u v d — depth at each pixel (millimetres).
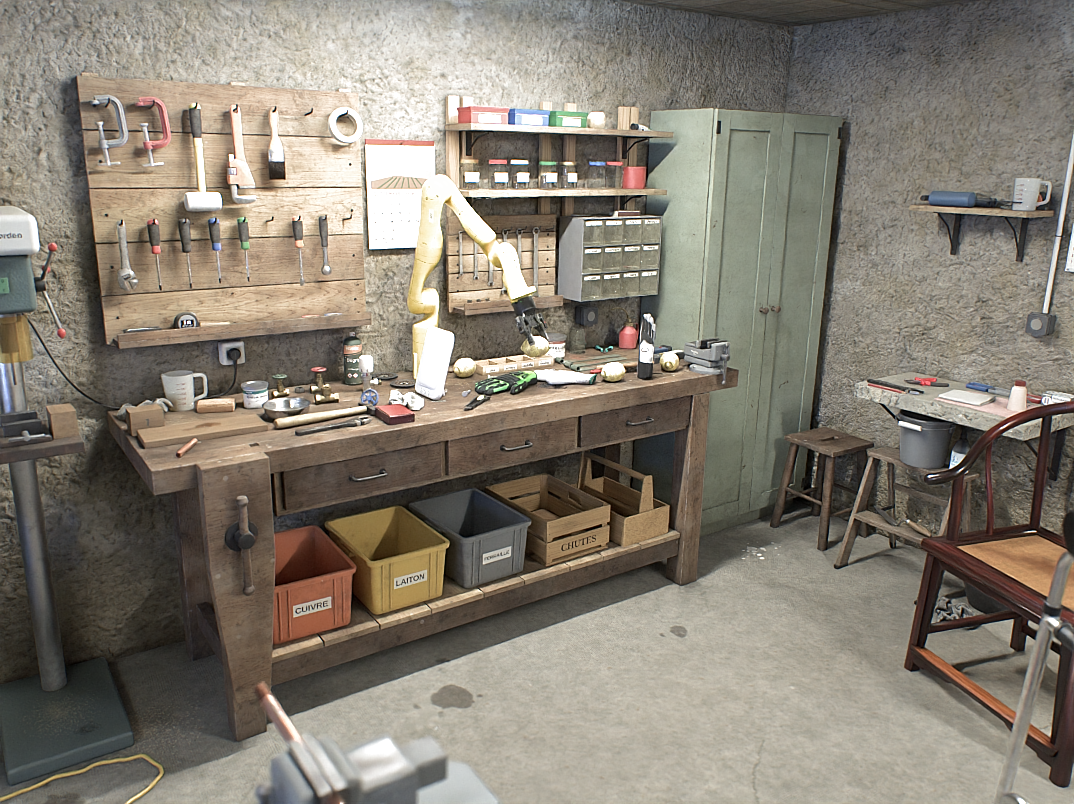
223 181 2757
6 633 2739
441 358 2911
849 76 3885
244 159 2730
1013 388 3209
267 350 3019
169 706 2719
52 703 2643
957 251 3596
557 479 3554
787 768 2489
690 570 3556
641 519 3383
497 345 3566
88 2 2488
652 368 3248
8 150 2461
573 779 2430
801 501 4449
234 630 2416
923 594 2898
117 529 2862
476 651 3052
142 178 2623
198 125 2633
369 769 959
